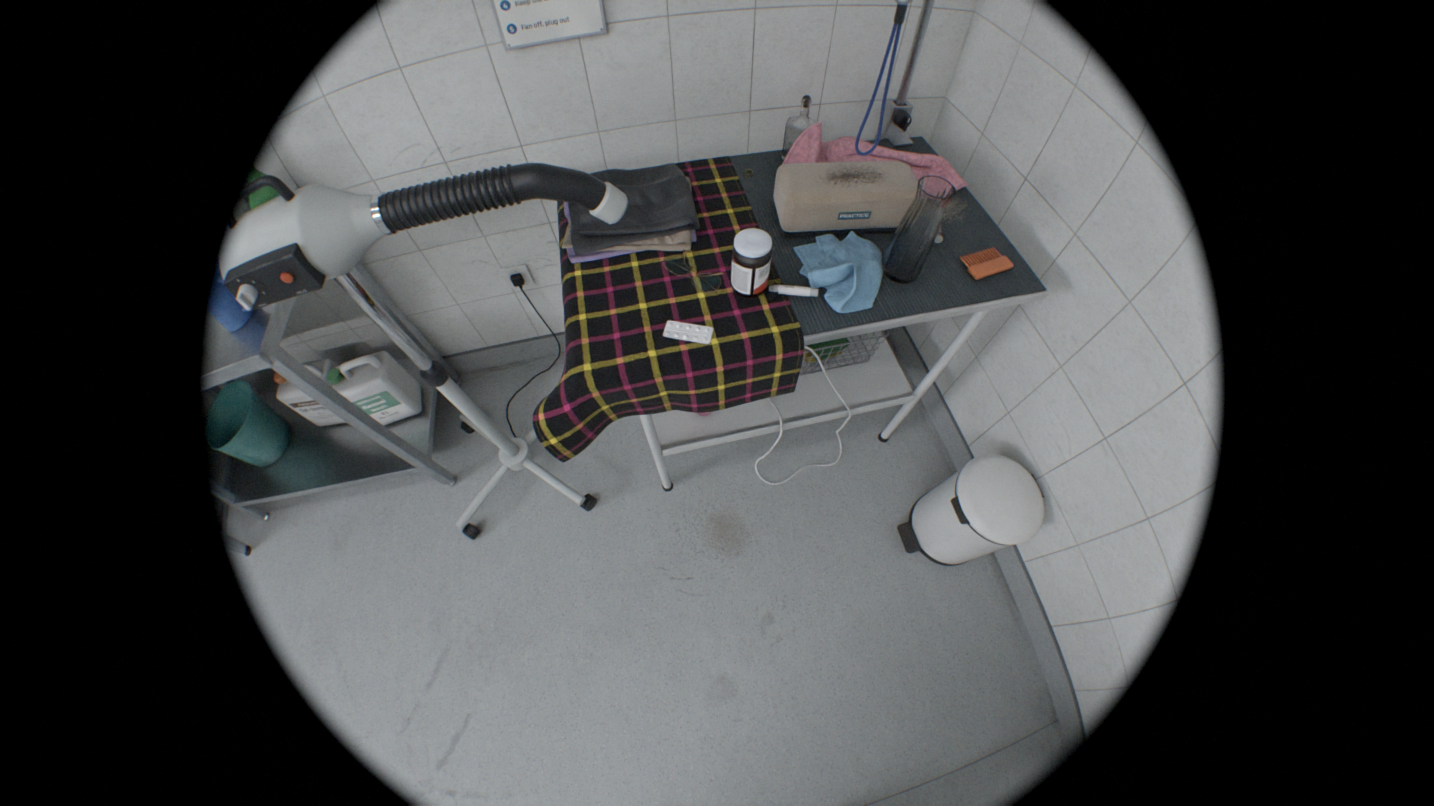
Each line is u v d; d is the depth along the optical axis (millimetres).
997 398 1270
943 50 1061
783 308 852
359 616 1296
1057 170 898
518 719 1171
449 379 1056
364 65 792
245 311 780
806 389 1348
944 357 1133
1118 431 882
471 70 883
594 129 1077
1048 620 1171
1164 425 764
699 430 1283
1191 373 684
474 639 1278
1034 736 1105
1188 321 672
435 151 1014
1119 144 724
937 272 900
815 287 874
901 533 1389
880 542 1419
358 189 1030
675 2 868
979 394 1349
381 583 1352
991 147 1074
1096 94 732
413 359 942
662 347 808
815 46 1008
